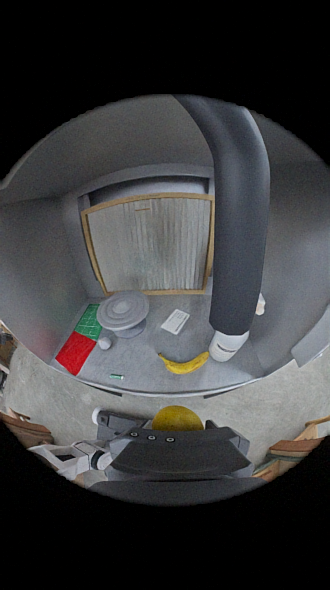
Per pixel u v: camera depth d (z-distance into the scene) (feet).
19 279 0.551
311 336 0.332
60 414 1.474
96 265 1.742
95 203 1.353
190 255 1.724
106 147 0.269
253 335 1.258
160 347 1.327
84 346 1.245
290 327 0.671
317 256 0.339
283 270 0.751
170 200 1.214
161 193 1.106
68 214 1.051
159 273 1.999
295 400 1.537
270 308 0.974
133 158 0.581
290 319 0.681
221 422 2.002
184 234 1.549
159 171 0.867
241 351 1.203
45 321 1.001
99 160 0.429
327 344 0.195
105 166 0.588
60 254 1.246
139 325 1.523
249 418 1.844
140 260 1.760
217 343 1.018
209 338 1.403
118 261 1.760
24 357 2.557
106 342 1.219
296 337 0.581
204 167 0.800
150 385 0.963
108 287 2.119
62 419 1.348
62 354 1.077
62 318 1.367
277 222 0.663
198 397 2.815
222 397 2.697
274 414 1.570
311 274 0.432
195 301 1.994
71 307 1.610
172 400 2.784
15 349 2.542
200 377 1.019
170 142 0.361
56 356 1.026
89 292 2.062
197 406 2.571
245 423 1.744
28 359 2.616
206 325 1.574
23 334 0.581
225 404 2.480
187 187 1.312
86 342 1.299
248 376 0.936
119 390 0.846
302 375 2.195
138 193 1.361
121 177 0.869
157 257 1.798
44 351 0.878
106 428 1.506
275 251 0.813
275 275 0.873
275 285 0.887
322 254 0.286
